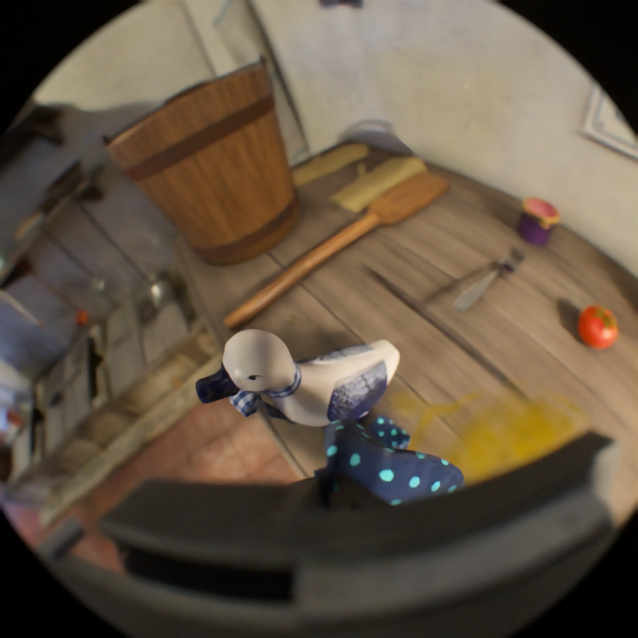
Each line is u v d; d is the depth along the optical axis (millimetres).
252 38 516
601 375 210
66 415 1004
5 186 604
